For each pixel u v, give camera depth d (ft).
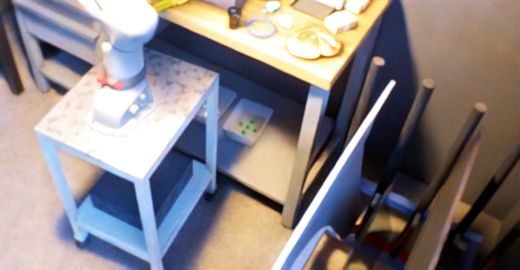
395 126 7.168
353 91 6.785
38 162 7.229
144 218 4.971
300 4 5.242
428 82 4.191
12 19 9.367
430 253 3.555
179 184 6.071
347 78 7.057
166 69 5.338
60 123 4.730
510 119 6.063
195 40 8.161
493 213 7.231
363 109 4.694
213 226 6.822
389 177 5.108
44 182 7.013
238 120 7.362
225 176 7.382
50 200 6.830
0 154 7.251
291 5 5.193
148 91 4.821
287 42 4.837
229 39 4.863
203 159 6.848
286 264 4.115
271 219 6.974
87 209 5.986
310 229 4.583
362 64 6.410
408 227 5.462
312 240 6.163
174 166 6.119
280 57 4.685
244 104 7.582
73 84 7.559
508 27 5.314
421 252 3.869
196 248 6.582
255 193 7.233
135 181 4.507
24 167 7.144
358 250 6.763
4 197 6.775
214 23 4.936
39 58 7.610
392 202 6.683
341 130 7.389
